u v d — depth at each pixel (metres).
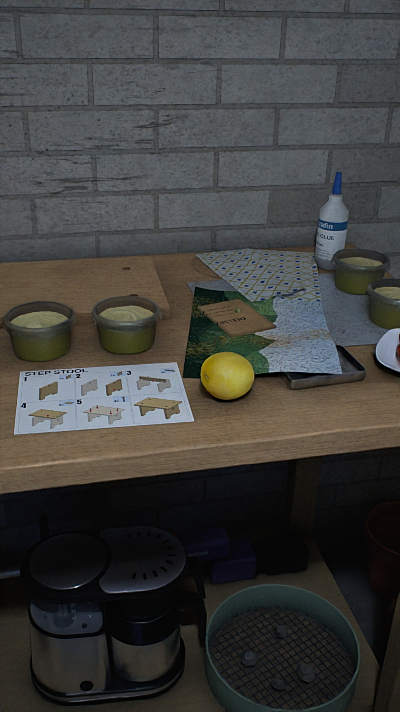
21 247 1.308
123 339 0.977
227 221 1.373
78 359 0.977
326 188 1.386
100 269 1.228
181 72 1.227
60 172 1.260
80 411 0.860
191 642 1.400
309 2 1.220
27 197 1.268
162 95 1.238
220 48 1.223
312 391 0.916
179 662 1.313
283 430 0.835
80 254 1.339
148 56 1.203
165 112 1.252
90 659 1.224
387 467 1.771
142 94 1.229
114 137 1.253
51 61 1.174
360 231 1.447
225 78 1.248
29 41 1.153
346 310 1.141
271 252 1.374
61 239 1.317
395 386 0.933
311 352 0.974
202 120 1.273
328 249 1.283
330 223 1.261
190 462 0.811
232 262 1.320
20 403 0.872
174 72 1.224
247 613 1.467
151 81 1.223
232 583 1.539
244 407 0.878
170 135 1.273
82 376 0.935
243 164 1.327
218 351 1.004
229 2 1.192
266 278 1.233
